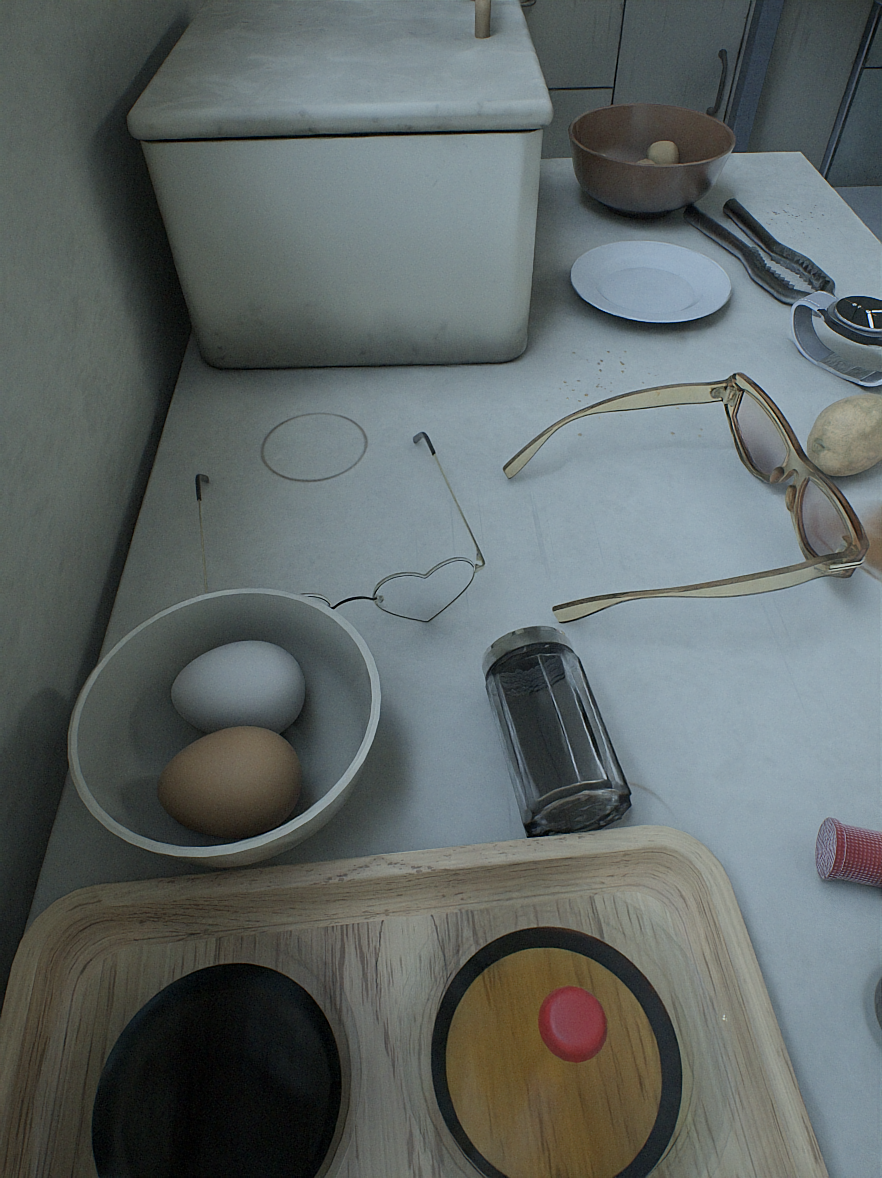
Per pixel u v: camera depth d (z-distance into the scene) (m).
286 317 0.509
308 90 0.431
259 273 0.485
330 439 0.492
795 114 1.973
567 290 0.605
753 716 0.359
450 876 0.297
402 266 0.484
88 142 0.434
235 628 0.351
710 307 0.561
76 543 0.397
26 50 0.364
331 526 0.443
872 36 1.849
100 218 0.447
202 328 0.516
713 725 0.357
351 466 0.475
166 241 0.569
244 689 0.313
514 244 0.475
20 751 0.332
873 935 0.296
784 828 0.324
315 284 0.492
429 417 0.505
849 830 0.301
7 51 0.346
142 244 0.517
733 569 0.417
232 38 0.498
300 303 0.502
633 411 0.506
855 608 0.399
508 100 0.417
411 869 0.294
